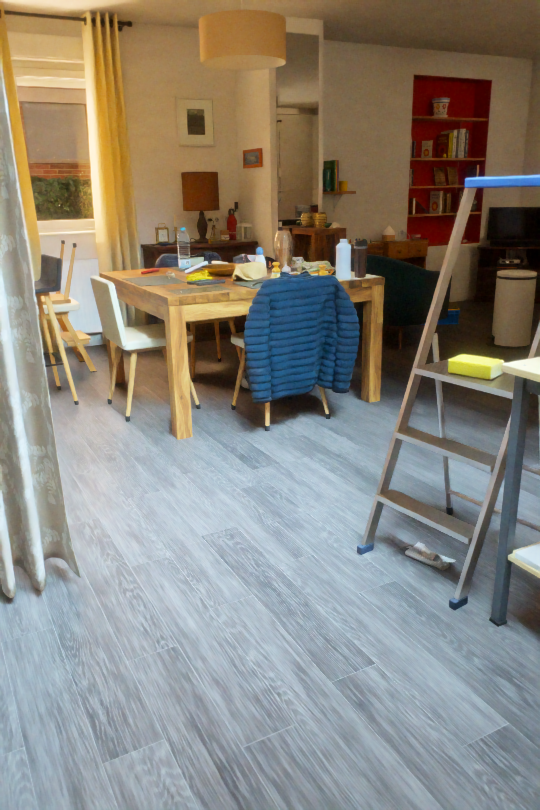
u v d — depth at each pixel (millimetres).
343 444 3424
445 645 1904
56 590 2213
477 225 7554
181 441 3517
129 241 5592
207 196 5550
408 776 1483
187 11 5011
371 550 2410
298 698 1718
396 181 6833
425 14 5256
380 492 2366
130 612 2088
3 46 4808
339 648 1902
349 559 2358
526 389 1750
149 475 3101
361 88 6368
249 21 3601
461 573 2066
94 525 2643
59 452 3405
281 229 4336
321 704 1696
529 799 1421
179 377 3447
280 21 3708
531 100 7333
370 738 1588
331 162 6263
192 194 5540
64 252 5507
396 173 6808
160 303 3438
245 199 5973
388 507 2736
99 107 5223
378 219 6855
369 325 3945
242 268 3934
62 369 5034
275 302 3361
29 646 1941
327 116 6281
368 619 2027
